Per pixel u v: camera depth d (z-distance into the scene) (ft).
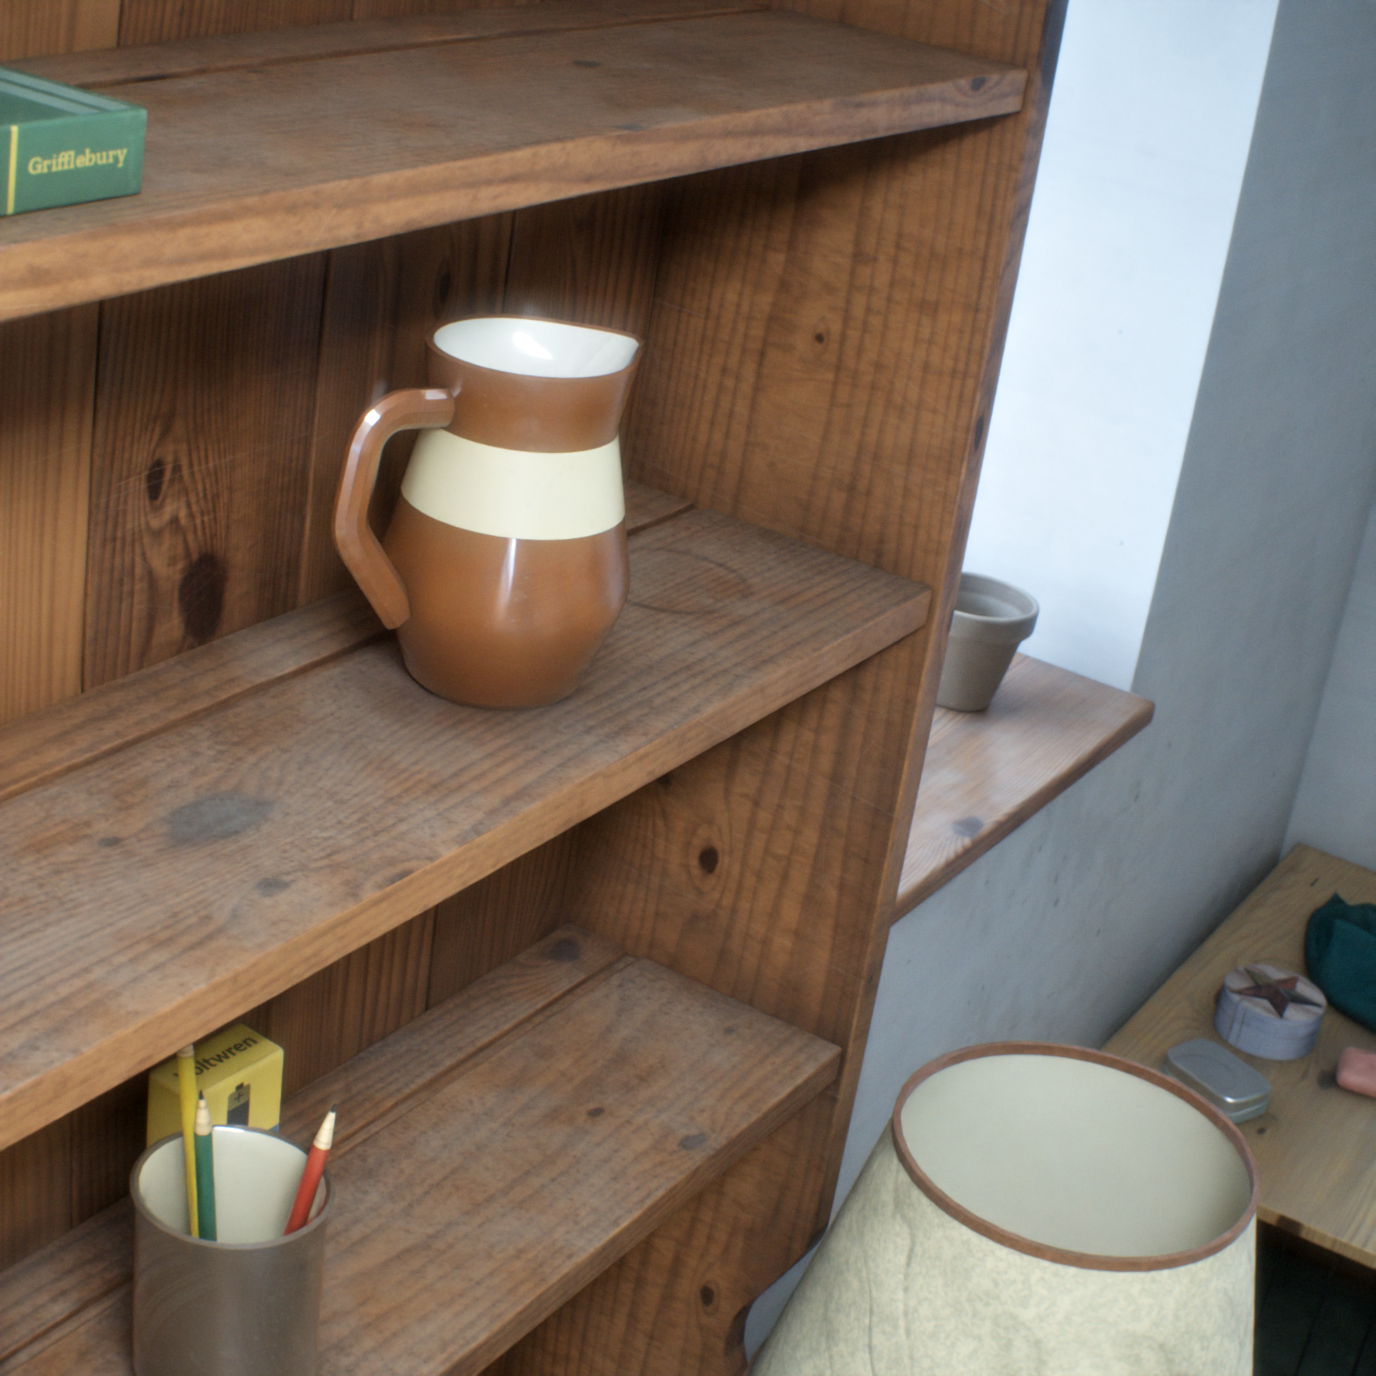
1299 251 7.356
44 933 2.485
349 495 2.921
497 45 2.978
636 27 3.255
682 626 3.479
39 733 2.893
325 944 2.610
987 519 7.399
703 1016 4.139
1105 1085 3.966
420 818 2.840
